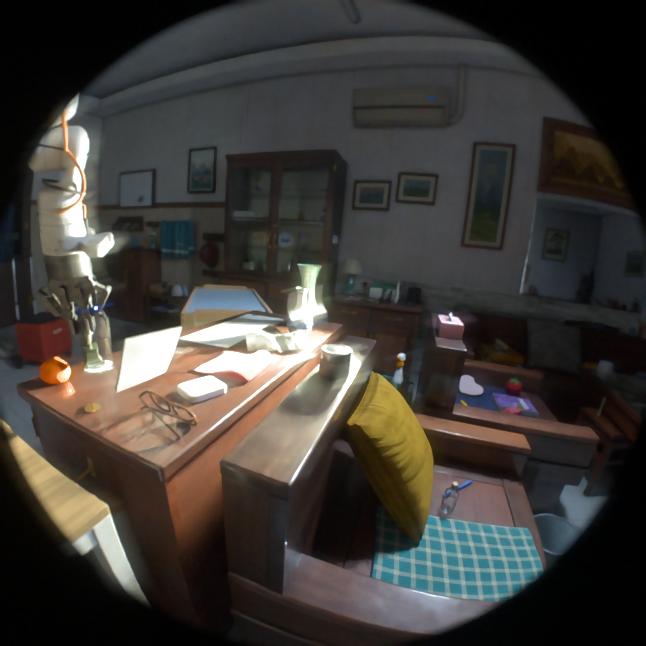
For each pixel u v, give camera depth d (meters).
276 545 0.423
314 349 0.913
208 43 2.390
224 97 2.941
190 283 3.571
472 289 2.559
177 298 3.285
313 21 2.079
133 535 0.467
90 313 0.508
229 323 1.089
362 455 0.694
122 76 2.821
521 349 2.321
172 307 3.553
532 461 1.067
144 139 3.389
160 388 0.569
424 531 0.721
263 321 1.161
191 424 0.459
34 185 2.916
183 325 1.518
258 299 2.174
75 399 0.486
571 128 1.986
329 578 0.491
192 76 2.732
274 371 0.704
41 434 0.520
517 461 0.946
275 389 0.712
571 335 2.034
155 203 3.513
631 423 1.113
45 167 0.356
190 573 0.462
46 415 0.454
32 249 3.099
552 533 0.925
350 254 2.852
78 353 2.540
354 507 0.803
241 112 2.917
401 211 2.621
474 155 2.312
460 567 0.613
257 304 1.979
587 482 1.384
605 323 2.233
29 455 0.329
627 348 2.021
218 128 3.038
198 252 3.439
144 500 0.420
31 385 0.501
